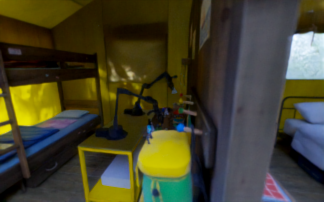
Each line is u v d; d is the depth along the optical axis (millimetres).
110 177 1424
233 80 252
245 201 283
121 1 2546
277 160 2163
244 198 282
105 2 2596
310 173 1857
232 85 256
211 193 417
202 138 467
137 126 1597
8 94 1321
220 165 316
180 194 407
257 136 251
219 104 358
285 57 218
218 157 334
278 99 233
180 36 2488
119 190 1396
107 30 2676
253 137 253
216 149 375
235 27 249
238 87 239
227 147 273
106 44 2704
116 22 2618
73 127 2317
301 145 1904
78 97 3098
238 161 267
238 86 238
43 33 2715
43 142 1831
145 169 403
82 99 3092
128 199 1299
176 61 2590
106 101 3002
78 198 1572
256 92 236
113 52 2727
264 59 223
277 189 710
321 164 1611
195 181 435
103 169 2018
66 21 2773
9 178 1402
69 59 2108
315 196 1560
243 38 222
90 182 1790
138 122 1713
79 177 1874
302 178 1811
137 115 1937
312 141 1763
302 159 1968
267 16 211
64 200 1550
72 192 1649
